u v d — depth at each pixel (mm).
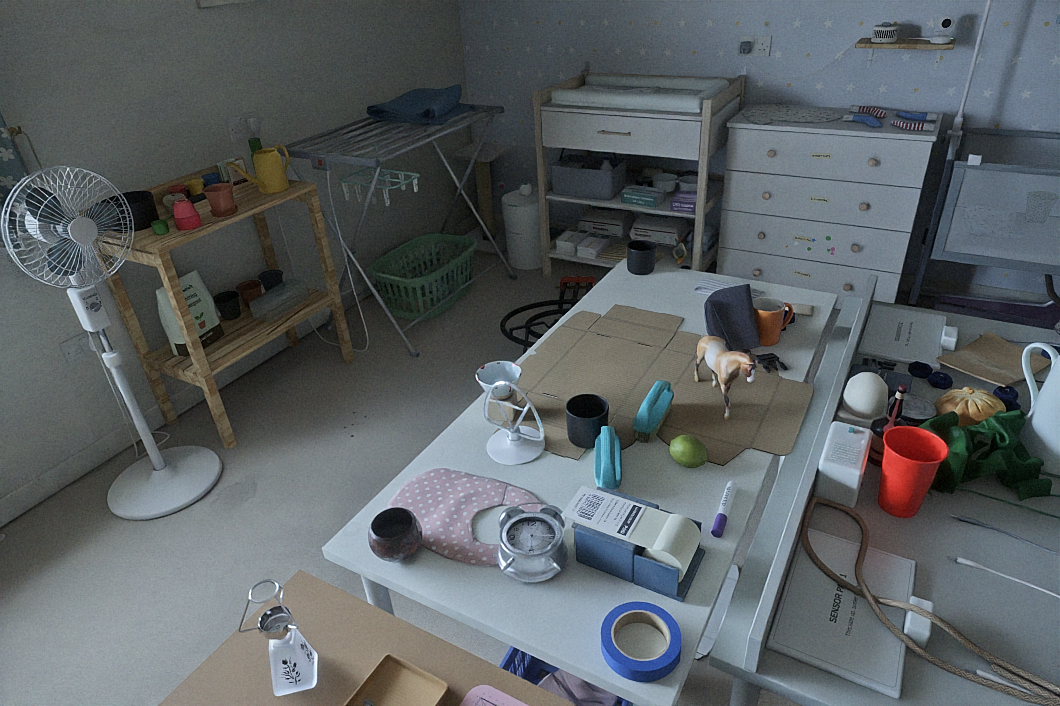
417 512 1232
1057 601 1007
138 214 2322
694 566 1086
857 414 1328
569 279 3550
